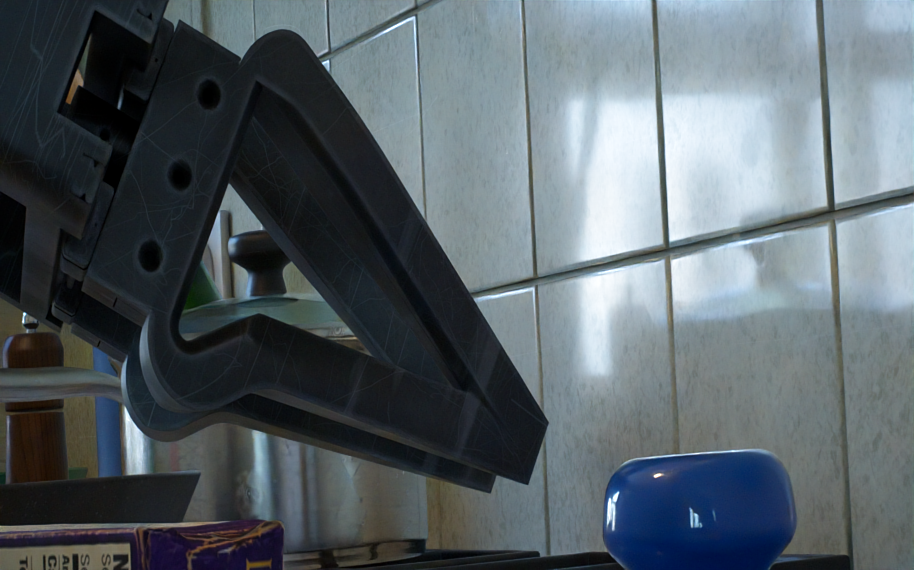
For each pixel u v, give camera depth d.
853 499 1.012
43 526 0.354
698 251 1.131
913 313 0.969
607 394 1.220
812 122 1.036
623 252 1.201
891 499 0.986
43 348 1.647
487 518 1.360
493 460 0.404
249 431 1.134
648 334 1.178
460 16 1.380
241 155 0.441
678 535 0.251
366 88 1.517
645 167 1.178
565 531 1.268
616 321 1.210
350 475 1.146
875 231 0.993
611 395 1.216
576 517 1.256
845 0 1.010
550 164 1.276
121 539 0.310
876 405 0.995
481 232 1.359
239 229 1.755
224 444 1.136
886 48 0.982
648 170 1.175
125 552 0.309
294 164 0.397
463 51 1.377
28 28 0.338
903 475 0.978
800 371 1.050
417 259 0.392
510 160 1.322
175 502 0.828
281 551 0.325
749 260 1.088
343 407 0.385
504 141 1.329
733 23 1.097
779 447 1.067
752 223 1.085
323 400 0.383
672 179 1.153
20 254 0.468
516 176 1.315
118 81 0.379
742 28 1.089
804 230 1.044
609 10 1.209
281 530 0.324
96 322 0.434
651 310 1.175
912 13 0.964
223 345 0.375
